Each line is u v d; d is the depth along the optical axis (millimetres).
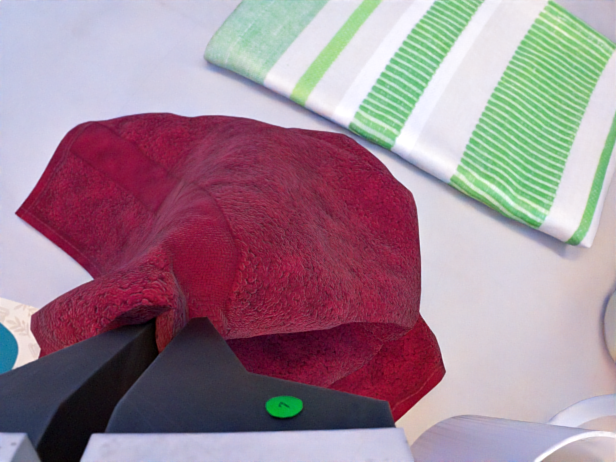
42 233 161
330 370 179
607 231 253
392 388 200
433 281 218
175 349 74
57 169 159
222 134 157
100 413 62
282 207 124
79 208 165
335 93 197
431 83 211
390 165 214
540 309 235
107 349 71
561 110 231
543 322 235
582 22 231
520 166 221
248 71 184
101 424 62
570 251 244
